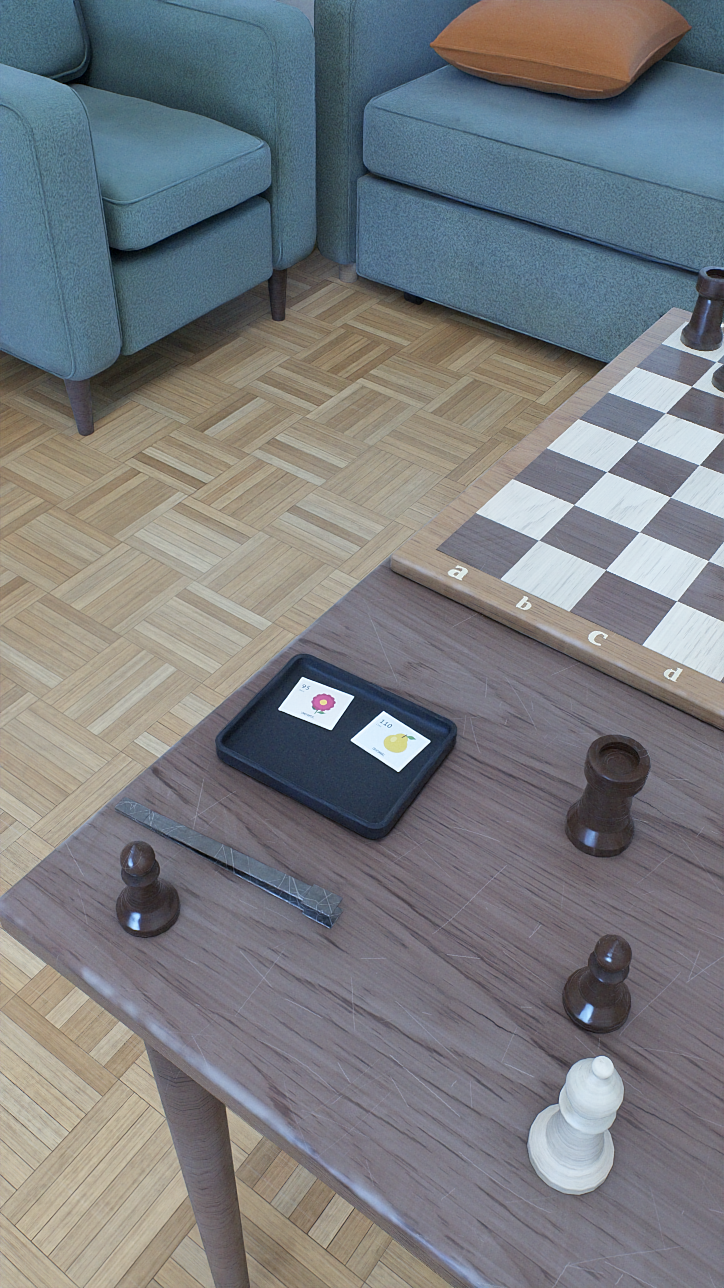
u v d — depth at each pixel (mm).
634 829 515
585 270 2017
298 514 1830
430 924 475
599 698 576
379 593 632
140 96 2100
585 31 1974
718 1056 435
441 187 2095
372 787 525
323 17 2051
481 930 474
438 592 632
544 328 2141
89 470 1907
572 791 530
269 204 2055
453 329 2306
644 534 656
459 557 636
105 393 2091
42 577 1699
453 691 577
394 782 528
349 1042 436
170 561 1734
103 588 1683
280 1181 1060
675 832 514
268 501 1854
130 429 2003
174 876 490
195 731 553
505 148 1972
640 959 465
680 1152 408
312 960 461
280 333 2276
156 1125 1096
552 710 569
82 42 2059
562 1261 380
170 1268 1003
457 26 2056
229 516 1821
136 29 2009
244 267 2067
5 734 1465
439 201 2136
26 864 1317
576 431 735
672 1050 436
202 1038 435
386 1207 392
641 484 693
